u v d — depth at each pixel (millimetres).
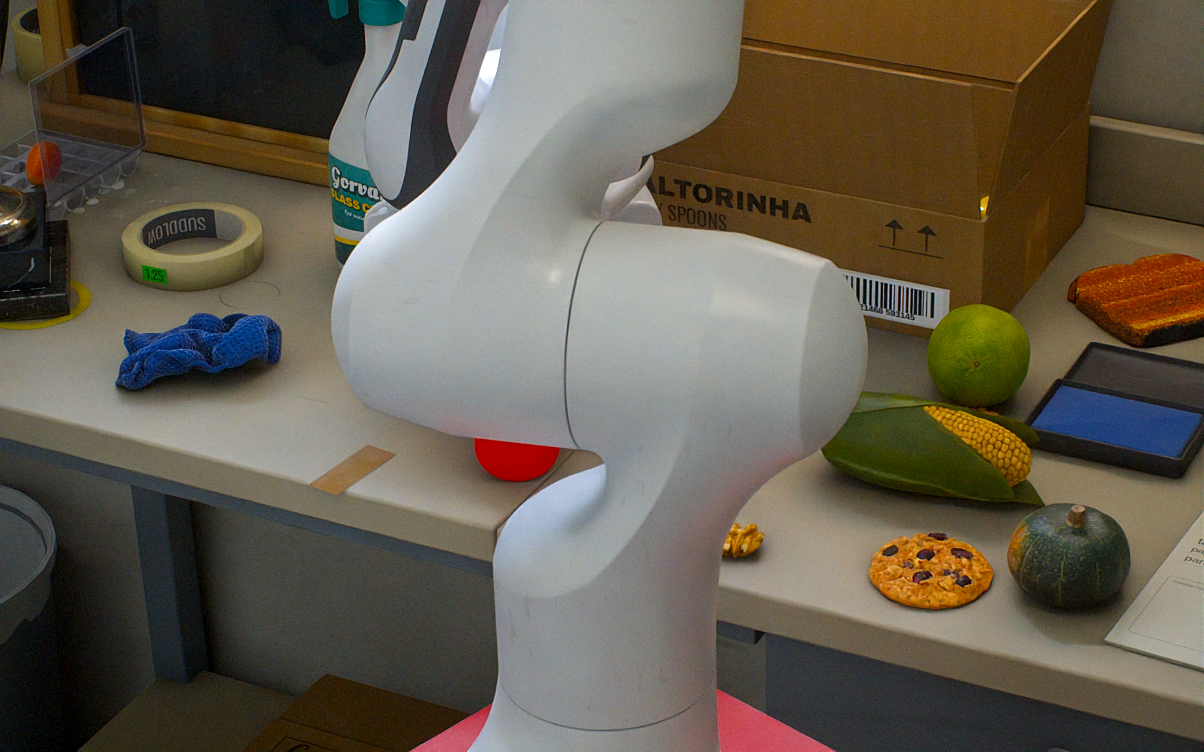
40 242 2096
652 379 1319
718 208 2072
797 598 1758
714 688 1466
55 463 2059
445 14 1649
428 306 1342
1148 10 2150
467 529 1846
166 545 2797
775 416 1319
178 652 2860
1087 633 1717
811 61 1952
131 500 2885
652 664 1411
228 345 1986
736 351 1310
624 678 1411
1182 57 2155
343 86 2282
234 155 2311
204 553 2872
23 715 2809
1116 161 2197
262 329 1990
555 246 1339
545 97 1327
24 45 2462
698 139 2047
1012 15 2159
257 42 2301
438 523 1855
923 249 2010
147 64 2364
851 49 2222
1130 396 1936
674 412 1324
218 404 1984
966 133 1934
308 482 1892
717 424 1324
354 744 2500
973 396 1917
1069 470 1881
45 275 2098
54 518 2948
